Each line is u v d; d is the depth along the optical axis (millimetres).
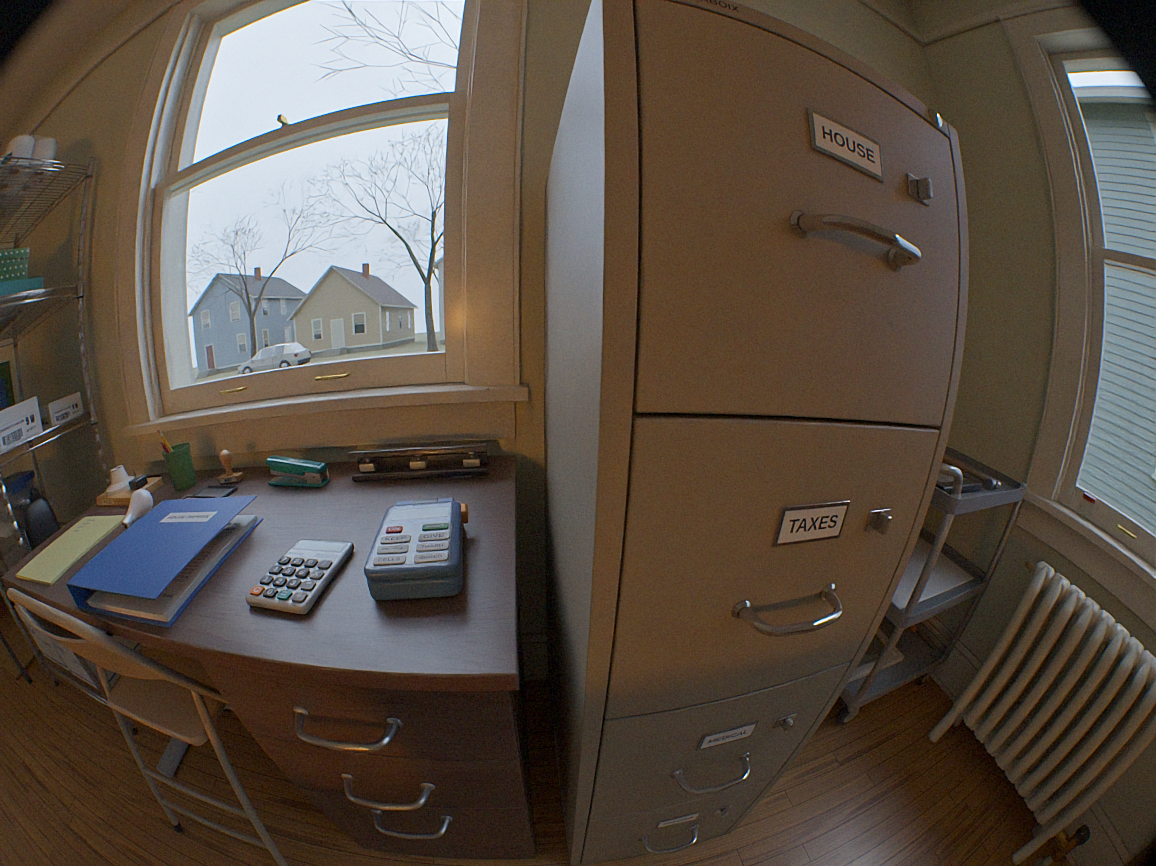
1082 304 347
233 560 452
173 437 760
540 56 564
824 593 340
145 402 703
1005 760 425
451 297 808
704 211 207
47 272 421
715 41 153
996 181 500
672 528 290
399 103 602
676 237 213
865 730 852
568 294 379
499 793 463
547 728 1006
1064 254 354
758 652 364
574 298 339
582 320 301
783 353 247
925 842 441
